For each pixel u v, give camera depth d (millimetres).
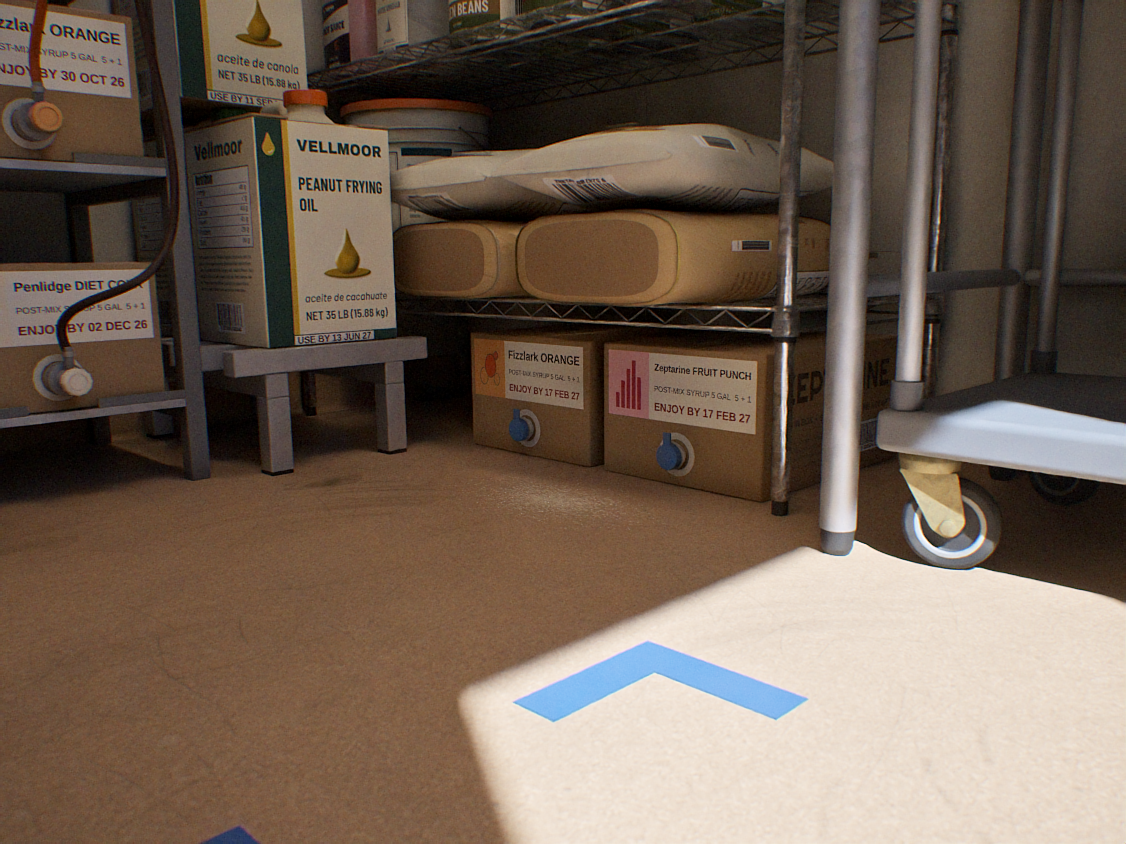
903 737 656
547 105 2061
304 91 1466
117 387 1361
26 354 1271
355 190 1522
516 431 1581
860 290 994
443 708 706
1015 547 1076
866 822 558
